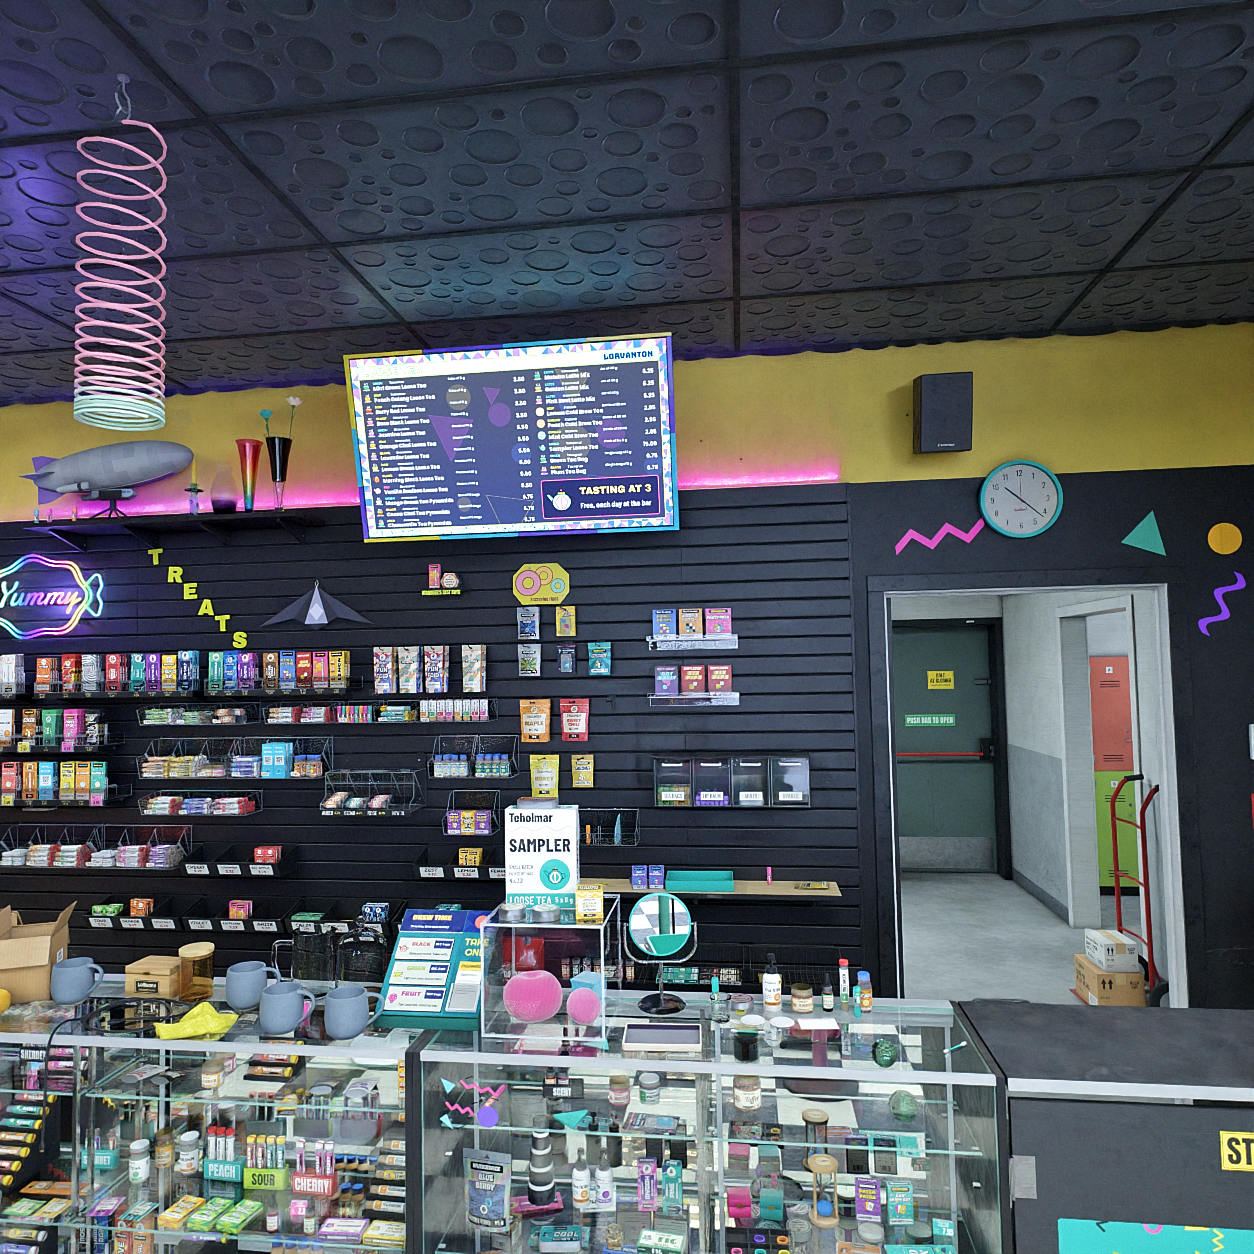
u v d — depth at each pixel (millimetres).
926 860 7380
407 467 3384
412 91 1953
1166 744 3374
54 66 1848
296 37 1780
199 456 3934
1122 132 2164
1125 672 6580
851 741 3467
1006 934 5667
